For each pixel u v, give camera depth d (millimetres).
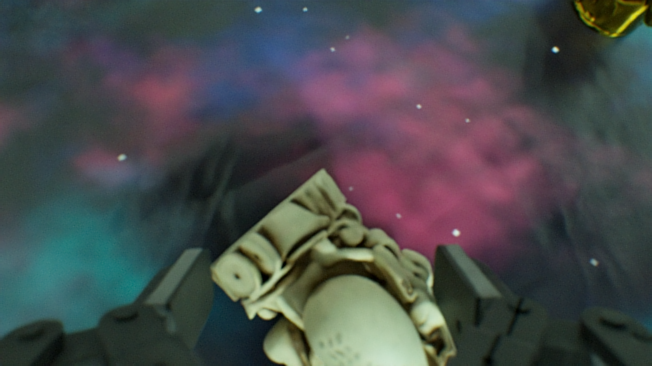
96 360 90
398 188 194
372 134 202
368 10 223
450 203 193
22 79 200
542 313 94
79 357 89
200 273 128
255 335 171
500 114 209
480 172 199
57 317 169
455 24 224
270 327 173
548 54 221
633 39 228
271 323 173
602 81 218
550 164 202
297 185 192
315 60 212
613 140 208
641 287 187
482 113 209
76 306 171
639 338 85
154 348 76
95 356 90
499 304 98
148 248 180
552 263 188
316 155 197
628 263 190
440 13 226
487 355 73
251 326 172
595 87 217
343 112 204
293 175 193
